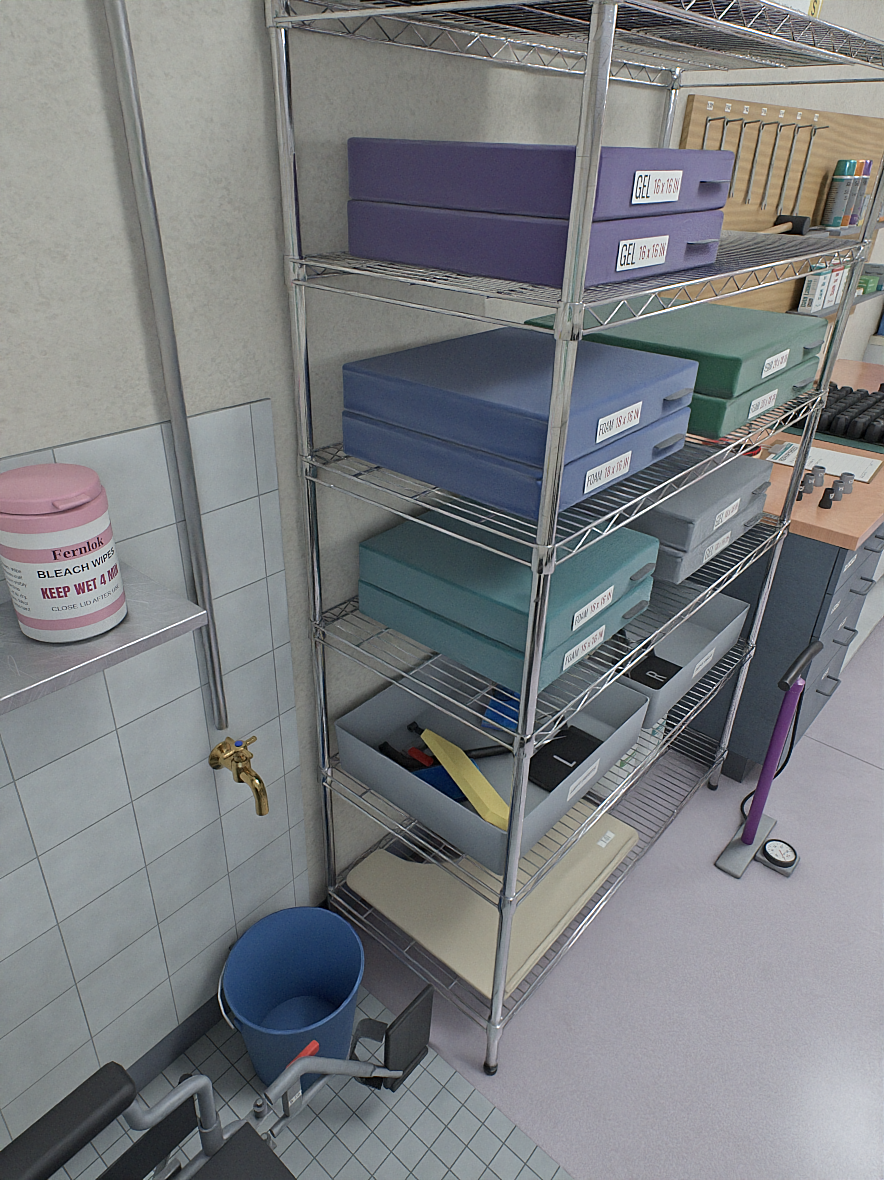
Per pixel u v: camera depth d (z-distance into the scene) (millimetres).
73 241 931
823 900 2021
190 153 1001
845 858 2144
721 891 2030
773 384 1542
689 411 1341
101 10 877
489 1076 1610
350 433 1262
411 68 1217
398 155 1044
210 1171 1019
